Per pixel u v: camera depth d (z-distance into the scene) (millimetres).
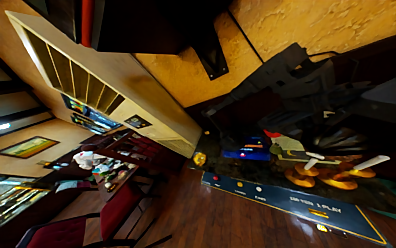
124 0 142
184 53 452
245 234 622
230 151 659
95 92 587
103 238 748
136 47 257
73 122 2898
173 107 711
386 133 524
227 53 408
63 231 732
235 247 597
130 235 952
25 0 149
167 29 254
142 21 192
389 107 66
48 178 2629
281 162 433
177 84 621
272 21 305
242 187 480
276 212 639
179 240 748
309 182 328
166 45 330
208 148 749
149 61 534
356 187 280
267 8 287
